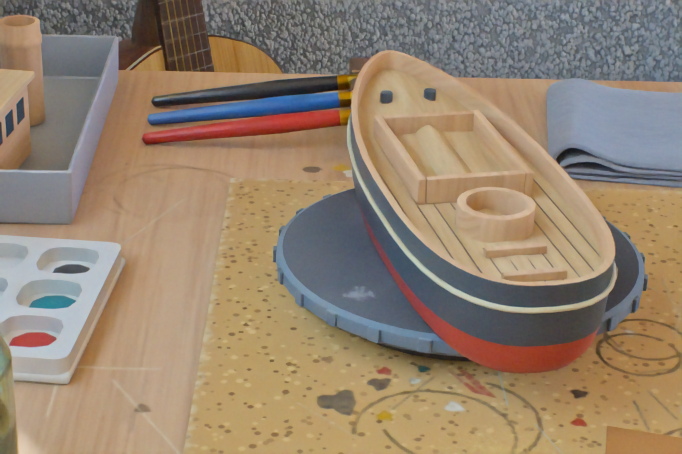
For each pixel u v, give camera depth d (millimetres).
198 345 695
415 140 753
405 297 685
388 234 675
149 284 748
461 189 691
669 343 704
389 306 677
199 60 1544
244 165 888
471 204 676
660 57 1826
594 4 1795
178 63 1525
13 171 792
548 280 625
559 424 638
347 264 714
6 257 759
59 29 1800
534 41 1816
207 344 690
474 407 648
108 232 801
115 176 868
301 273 704
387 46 1814
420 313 656
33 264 736
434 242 654
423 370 675
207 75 1028
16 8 1786
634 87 1030
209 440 619
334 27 1802
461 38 1811
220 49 1570
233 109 933
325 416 638
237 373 668
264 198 839
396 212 659
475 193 675
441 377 670
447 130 763
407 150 744
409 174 698
